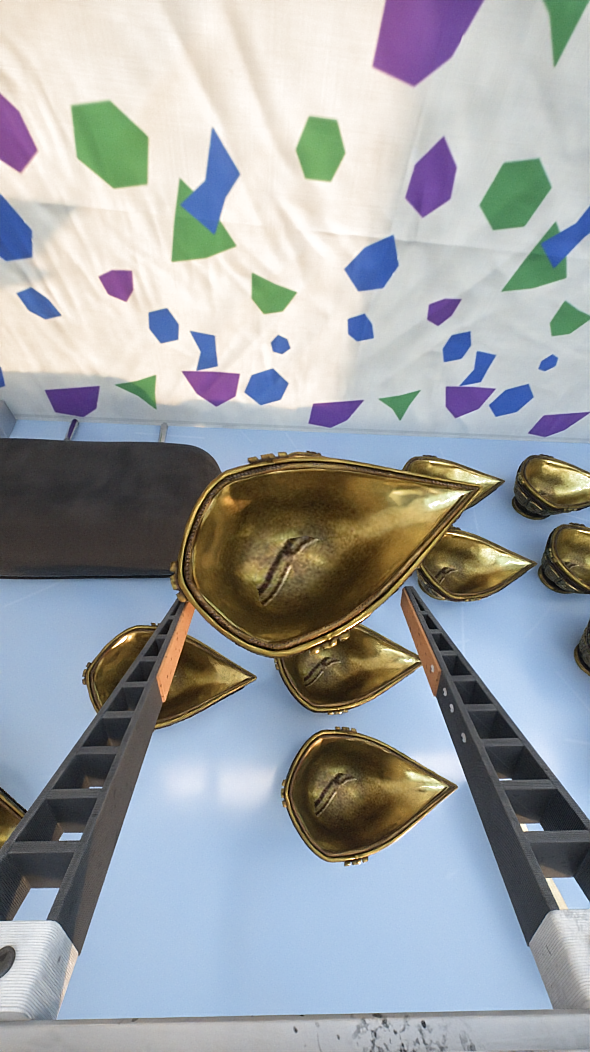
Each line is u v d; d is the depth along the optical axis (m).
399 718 0.406
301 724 0.393
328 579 0.209
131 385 0.515
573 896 0.347
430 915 0.330
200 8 0.265
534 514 0.558
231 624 0.167
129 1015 0.284
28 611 0.421
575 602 0.499
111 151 0.323
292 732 0.389
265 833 0.346
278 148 0.327
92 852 0.095
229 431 0.584
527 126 0.323
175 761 0.366
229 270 0.404
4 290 0.409
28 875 0.096
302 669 0.400
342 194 0.355
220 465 0.550
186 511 0.396
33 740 0.362
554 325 0.474
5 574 0.410
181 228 0.371
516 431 0.625
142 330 0.453
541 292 0.440
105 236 0.373
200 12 0.267
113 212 0.358
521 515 0.562
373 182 0.349
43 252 0.381
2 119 0.304
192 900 0.319
